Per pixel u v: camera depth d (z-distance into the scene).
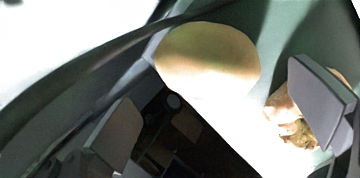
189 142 1.137
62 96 0.115
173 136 1.187
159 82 0.523
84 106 0.193
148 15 0.140
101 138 0.055
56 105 0.115
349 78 0.069
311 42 0.077
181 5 0.111
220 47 0.075
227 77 0.077
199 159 1.668
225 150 1.355
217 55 0.076
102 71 0.159
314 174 0.121
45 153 0.151
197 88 0.093
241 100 0.134
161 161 1.386
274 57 0.099
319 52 0.077
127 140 0.070
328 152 0.109
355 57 0.058
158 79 0.528
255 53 0.076
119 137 0.066
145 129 1.466
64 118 0.154
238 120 0.149
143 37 0.066
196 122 1.240
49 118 0.116
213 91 0.089
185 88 0.099
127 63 0.217
